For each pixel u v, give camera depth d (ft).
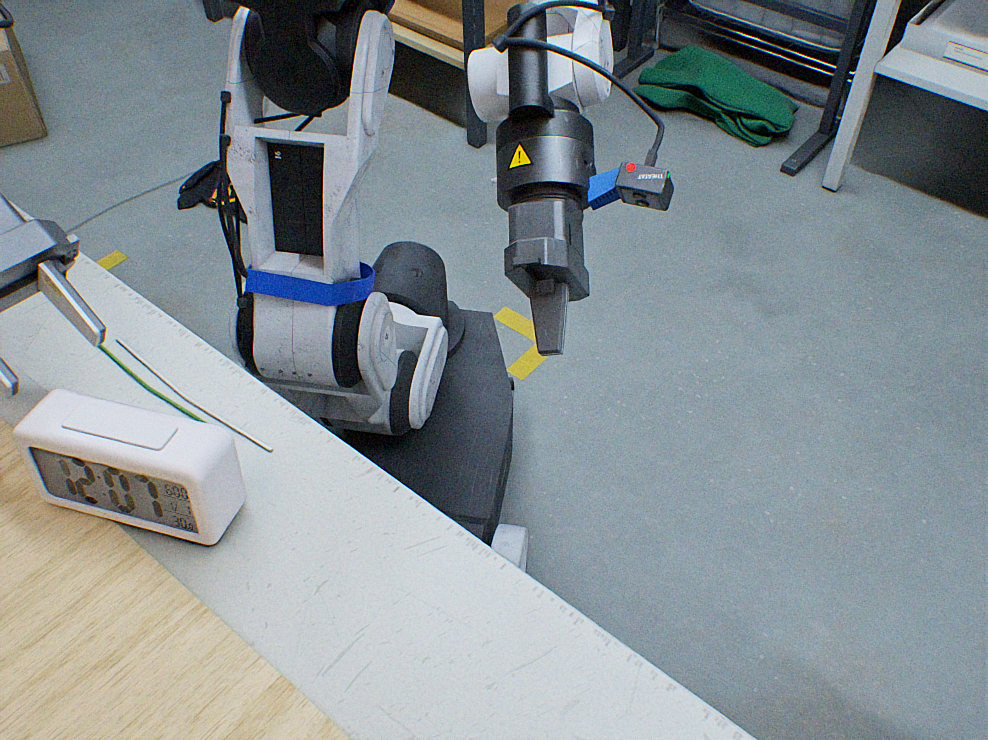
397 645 1.849
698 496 5.715
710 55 8.479
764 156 8.115
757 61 9.198
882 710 4.807
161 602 1.906
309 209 3.730
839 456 5.911
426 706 1.765
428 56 9.321
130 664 1.816
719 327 6.701
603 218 7.555
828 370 6.409
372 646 1.848
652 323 6.734
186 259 7.258
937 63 6.868
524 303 6.888
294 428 2.225
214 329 6.733
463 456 5.242
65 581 1.941
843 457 5.906
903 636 5.082
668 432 6.055
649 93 8.572
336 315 3.747
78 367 2.366
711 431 6.057
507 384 5.605
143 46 9.508
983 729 4.736
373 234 7.444
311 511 2.065
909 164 8.016
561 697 1.775
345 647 1.847
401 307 5.269
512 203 2.689
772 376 6.377
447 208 7.662
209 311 6.861
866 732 4.731
